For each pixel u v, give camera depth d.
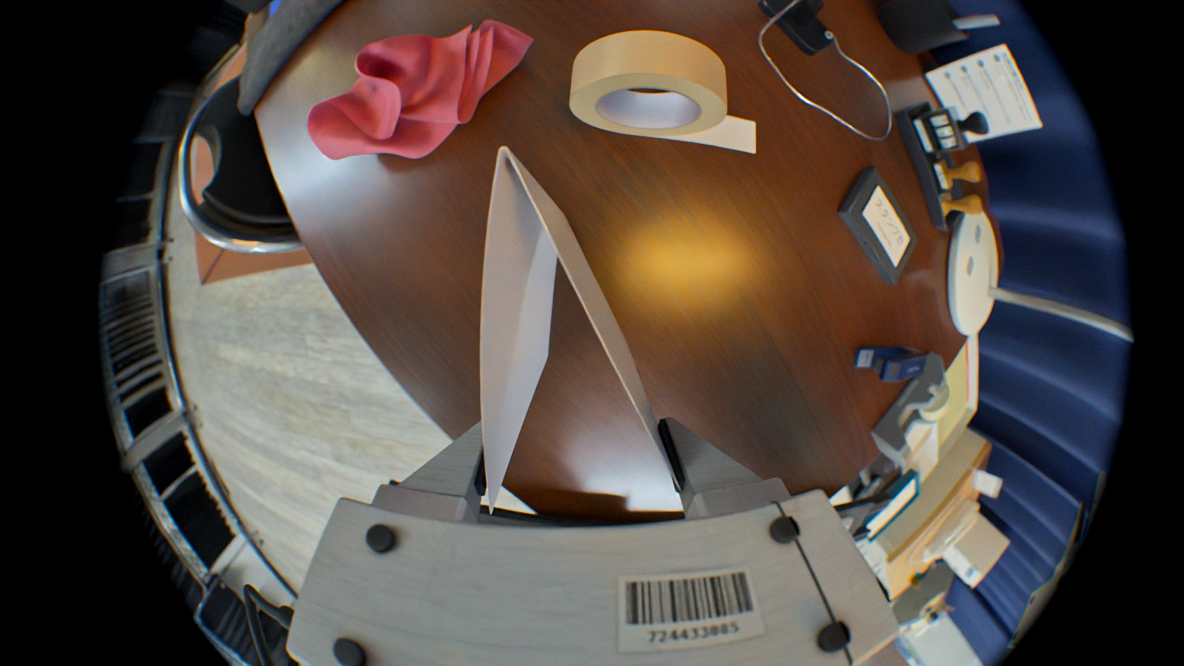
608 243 0.217
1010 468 0.315
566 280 0.220
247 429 0.959
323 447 1.008
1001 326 0.309
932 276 0.244
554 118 0.194
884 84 0.192
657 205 0.213
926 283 0.245
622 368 0.090
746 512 0.054
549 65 0.183
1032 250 0.184
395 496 0.064
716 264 0.225
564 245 0.092
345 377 0.946
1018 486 0.257
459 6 0.158
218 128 0.108
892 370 0.212
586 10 0.172
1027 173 0.132
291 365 0.913
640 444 0.254
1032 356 0.218
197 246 0.265
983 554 0.289
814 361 0.250
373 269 0.206
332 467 1.034
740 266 0.227
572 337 0.229
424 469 0.077
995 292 0.218
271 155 0.164
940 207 0.204
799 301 0.236
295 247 0.219
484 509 0.252
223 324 0.818
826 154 0.210
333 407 0.969
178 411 0.664
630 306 0.227
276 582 1.240
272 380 0.917
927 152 0.200
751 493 0.075
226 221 0.148
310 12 0.100
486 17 0.165
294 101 0.154
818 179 0.215
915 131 0.202
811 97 0.197
